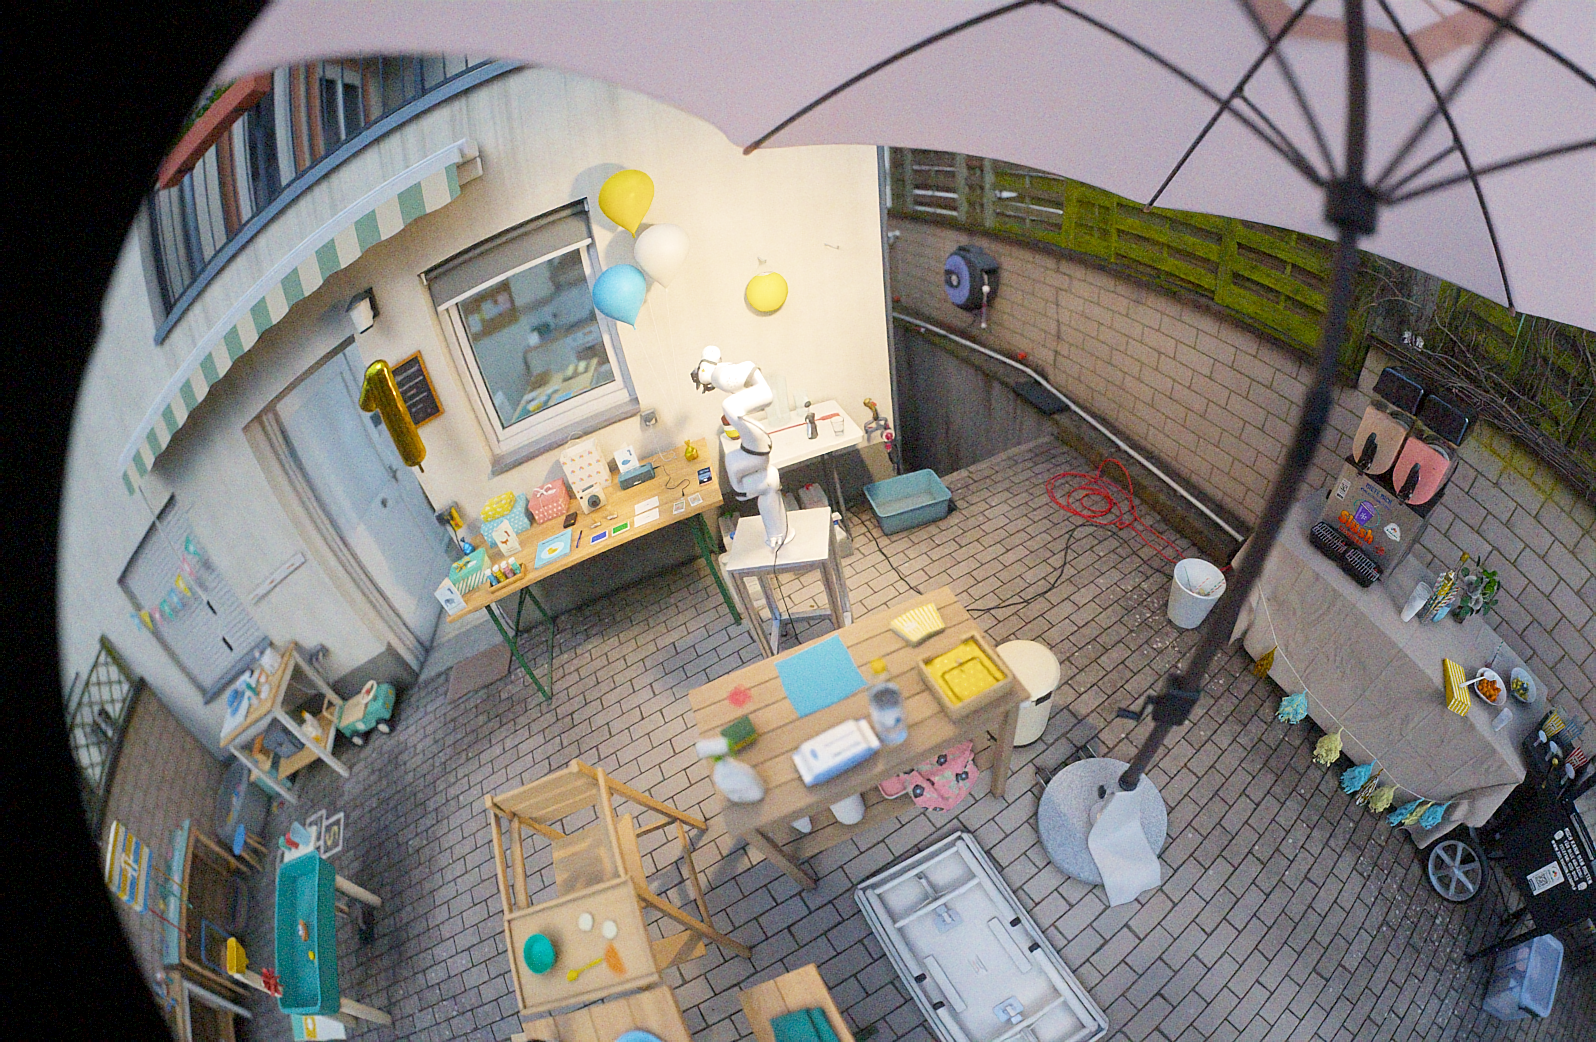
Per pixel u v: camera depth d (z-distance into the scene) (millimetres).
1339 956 1373
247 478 778
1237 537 2832
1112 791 1649
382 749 1764
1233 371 2618
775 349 2441
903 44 698
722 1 381
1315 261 1916
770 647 2203
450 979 1067
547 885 1526
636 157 1437
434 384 1460
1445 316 1448
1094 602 2723
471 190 1061
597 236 1579
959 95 924
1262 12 452
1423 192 399
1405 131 576
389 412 1220
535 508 1951
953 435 5521
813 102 891
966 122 1063
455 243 1162
